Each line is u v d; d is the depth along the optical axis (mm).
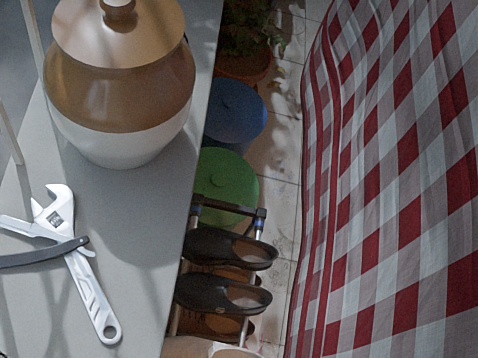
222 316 1203
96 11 397
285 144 1673
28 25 494
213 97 1387
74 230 565
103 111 442
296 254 1574
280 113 1706
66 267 555
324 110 494
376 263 315
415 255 258
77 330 538
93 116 448
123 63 390
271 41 1330
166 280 547
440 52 241
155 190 573
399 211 287
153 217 565
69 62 428
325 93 490
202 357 887
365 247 338
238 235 962
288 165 1653
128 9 377
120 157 511
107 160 530
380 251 310
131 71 409
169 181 575
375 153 340
